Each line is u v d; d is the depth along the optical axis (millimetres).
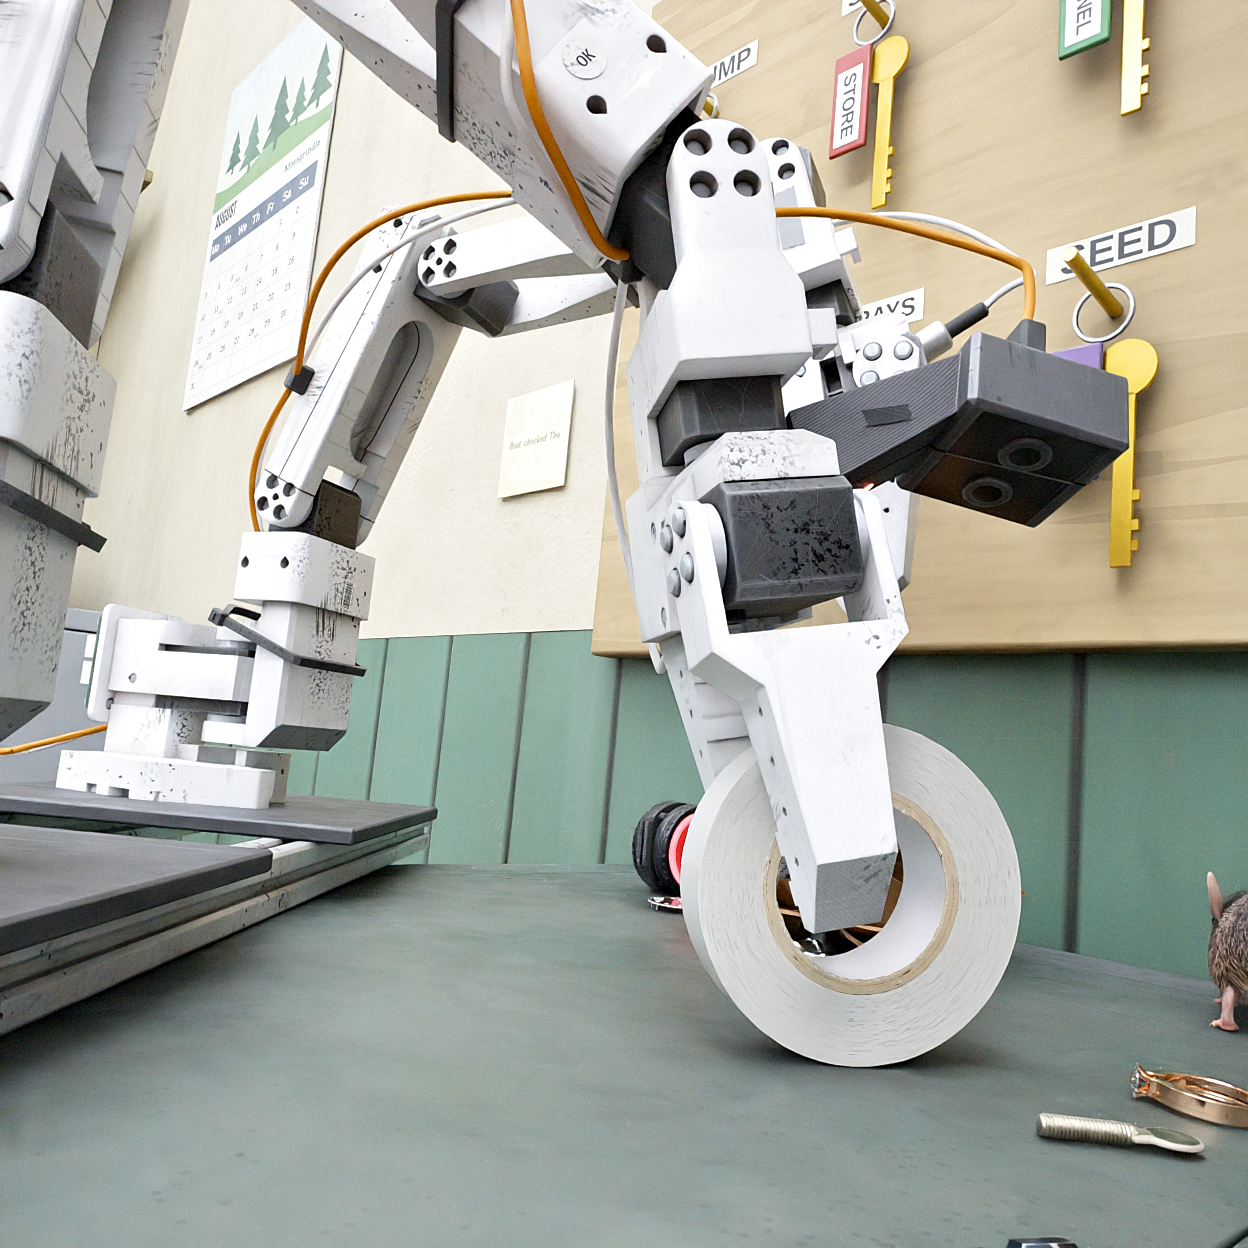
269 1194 133
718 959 214
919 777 225
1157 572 396
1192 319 401
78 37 209
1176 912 391
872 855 197
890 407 245
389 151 994
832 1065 216
